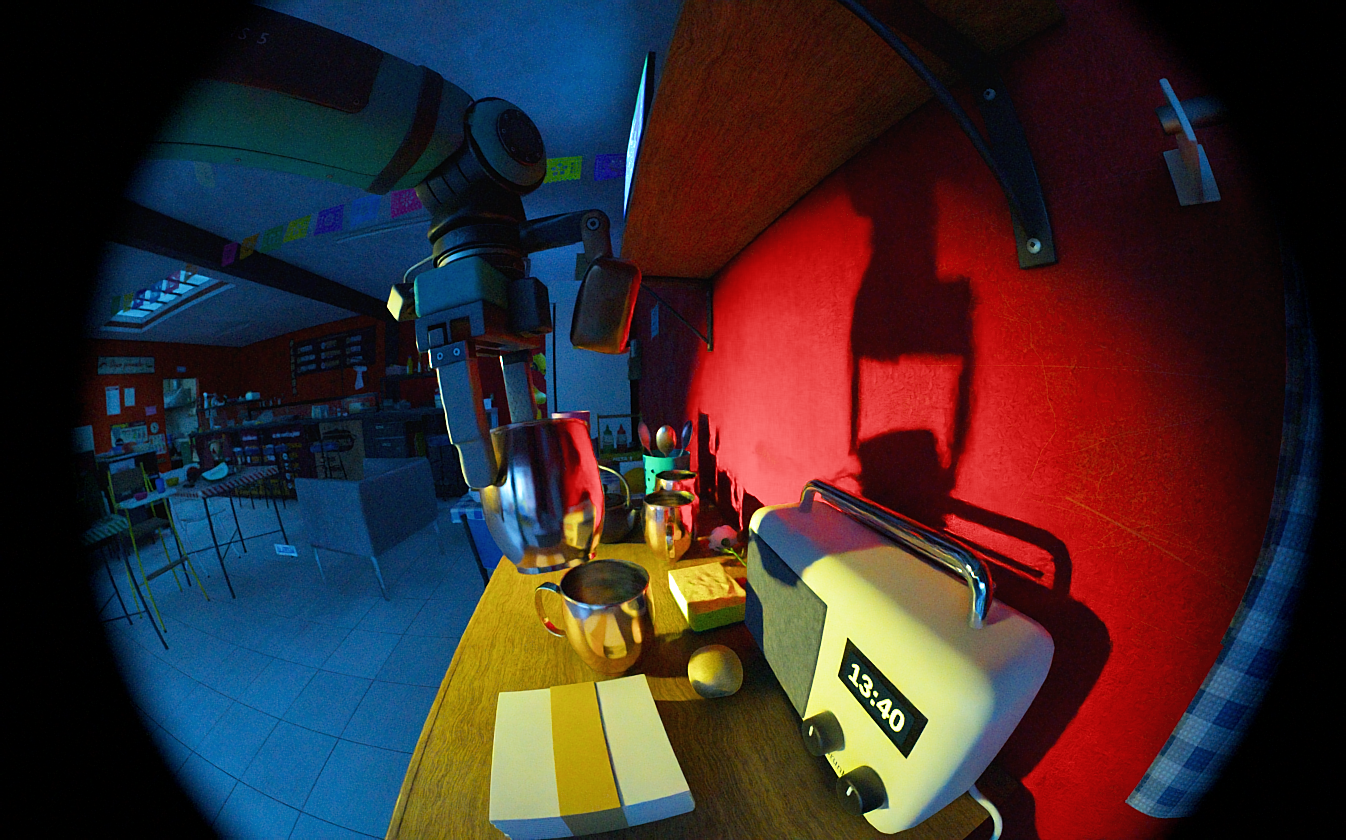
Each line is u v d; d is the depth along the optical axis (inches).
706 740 8.05
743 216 16.26
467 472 6.82
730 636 13.22
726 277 24.66
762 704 9.42
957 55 3.96
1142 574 2.98
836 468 13.91
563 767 5.75
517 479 7.32
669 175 12.30
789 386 17.33
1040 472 5.72
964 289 7.36
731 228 17.82
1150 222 2.22
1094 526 4.27
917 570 6.89
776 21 4.53
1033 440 5.91
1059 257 4.54
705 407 31.78
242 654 21.51
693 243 20.06
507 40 28.95
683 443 31.24
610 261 7.85
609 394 87.52
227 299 63.68
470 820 4.22
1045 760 3.60
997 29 2.66
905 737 4.04
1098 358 4.14
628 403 89.15
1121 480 3.74
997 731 3.22
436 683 37.34
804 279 15.04
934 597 5.74
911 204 8.40
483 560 32.06
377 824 12.26
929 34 3.67
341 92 2.24
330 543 50.76
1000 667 3.52
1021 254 5.31
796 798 5.79
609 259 7.93
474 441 6.71
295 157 2.47
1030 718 4.56
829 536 9.29
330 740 19.16
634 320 92.35
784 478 18.32
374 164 4.02
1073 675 3.91
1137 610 2.90
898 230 9.21
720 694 9.44
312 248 68.48
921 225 8.27
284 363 145.23
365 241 80.36
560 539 7.61
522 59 34.26
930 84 3.72
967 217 6.66
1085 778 2.32
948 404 8.43
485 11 21.54
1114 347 3.74
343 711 24.77
